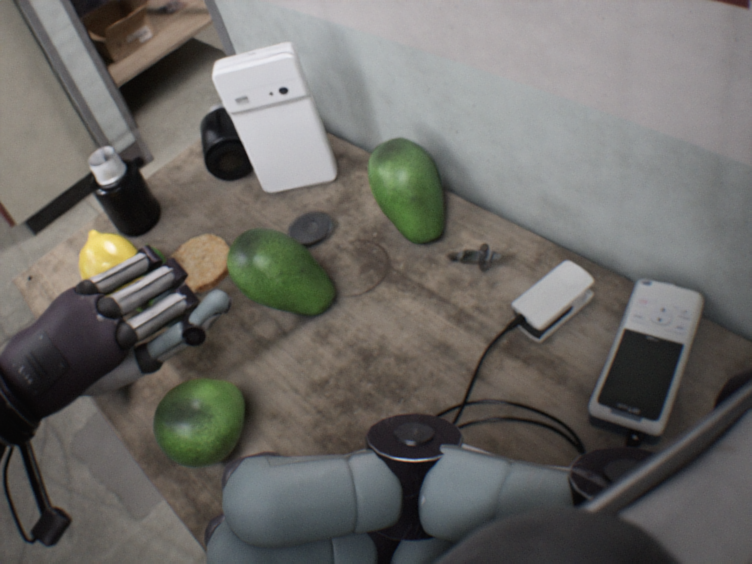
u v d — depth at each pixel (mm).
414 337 545
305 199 716
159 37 2454
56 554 1230
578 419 441
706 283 449
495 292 552
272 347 583
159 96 2515
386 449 91
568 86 458
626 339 445
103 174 710
